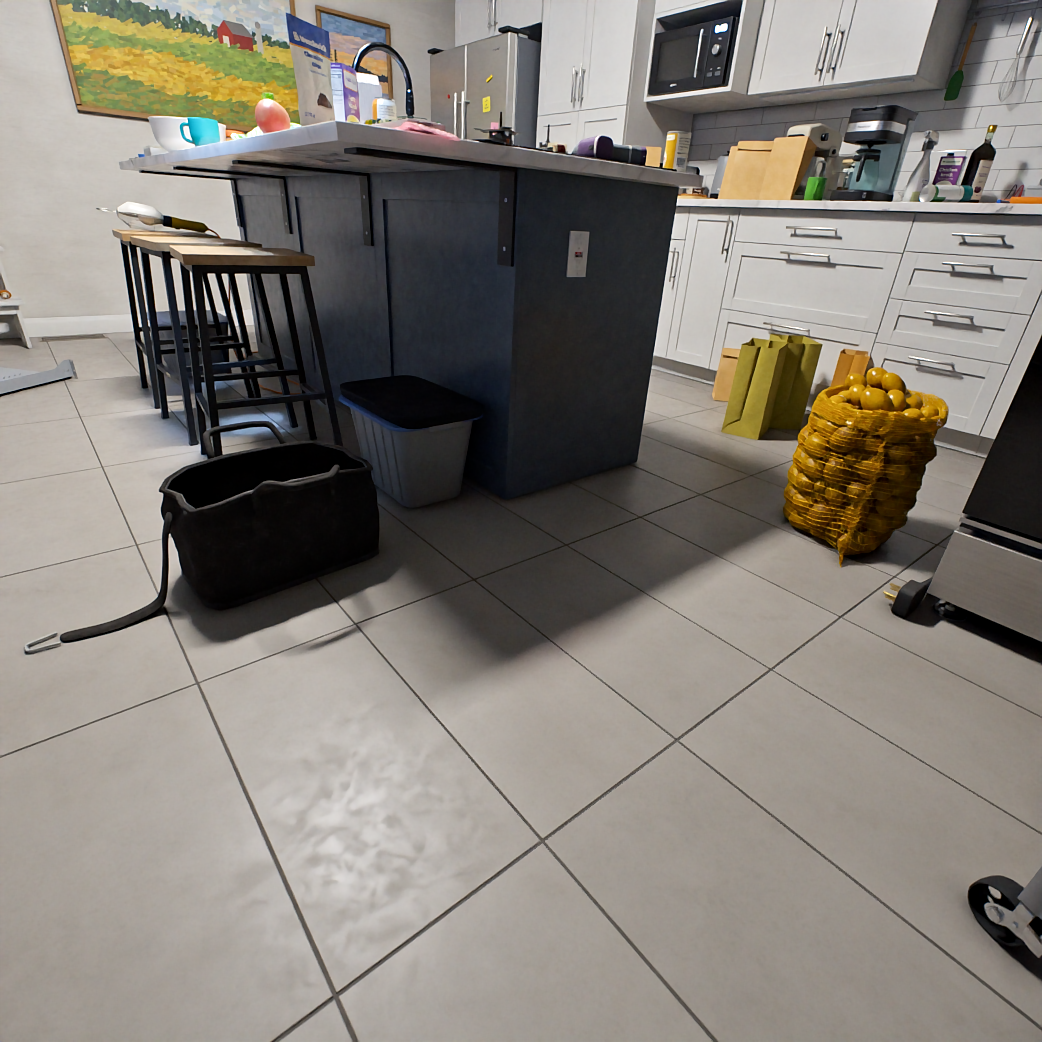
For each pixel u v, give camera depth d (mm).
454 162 1304
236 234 3970
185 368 1997
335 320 2474
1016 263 2139
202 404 1804
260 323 3269
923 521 1841
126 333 3742
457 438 1699
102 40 3212
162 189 3630
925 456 1520
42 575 1331
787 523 1777
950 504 1974
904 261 2403
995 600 1255
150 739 943
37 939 682
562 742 982
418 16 4146
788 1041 634
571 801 883
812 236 2649
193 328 1817
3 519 1548
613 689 1103
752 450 2360
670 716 1048
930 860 829
